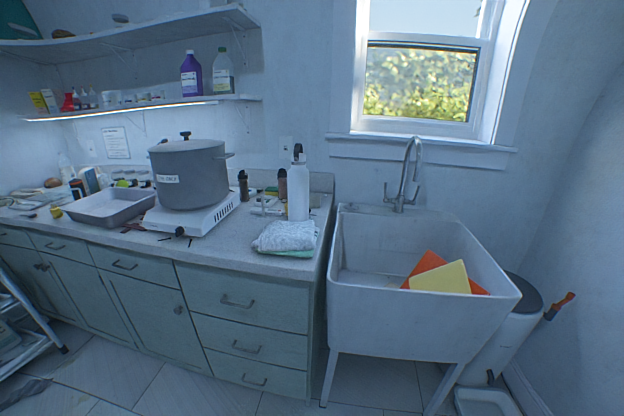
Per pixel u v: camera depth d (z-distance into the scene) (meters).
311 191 1.151
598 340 0.710
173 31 0.862
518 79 0.788
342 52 0.889
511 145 0.892
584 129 0.805
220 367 0.960
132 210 0.839
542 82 0.786
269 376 0.906
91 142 1.327
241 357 0.887
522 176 0.946
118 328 1.061
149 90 1.121
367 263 1.123
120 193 1.014
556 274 0.882
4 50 0.979
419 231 1.019
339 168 1.109
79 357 1.122
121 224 0.801
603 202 0.727
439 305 0.594
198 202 0.739
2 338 1.006
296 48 0.930
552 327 0.865
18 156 1.139
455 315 0.601
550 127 0.842
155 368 1.125
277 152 1.134
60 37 0.886
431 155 0.986
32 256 0.973
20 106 1.130
